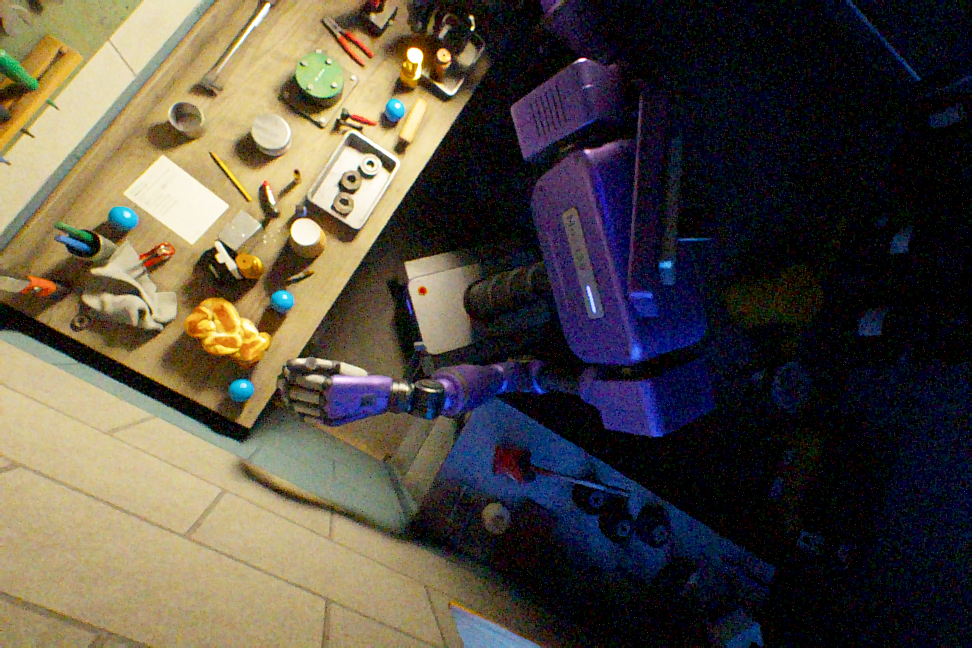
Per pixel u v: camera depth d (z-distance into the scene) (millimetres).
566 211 1054
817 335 3029
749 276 2841
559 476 1446
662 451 2748
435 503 1464
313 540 951
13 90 812
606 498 1583
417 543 1319
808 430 2734
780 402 2687
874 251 3005
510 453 1507
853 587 2467
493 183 2494
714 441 2867
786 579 2766
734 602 1802
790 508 2588
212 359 1257
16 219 1064
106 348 1185
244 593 655
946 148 3451
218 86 1263
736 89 3042
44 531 553
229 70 1300
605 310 1017
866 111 3414
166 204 1239
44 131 994
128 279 1173
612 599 1641
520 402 2488
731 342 2940
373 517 1322
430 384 1165
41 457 695
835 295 3080
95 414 944
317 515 1096
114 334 1192
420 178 2373
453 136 2437
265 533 863
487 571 1445
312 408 1055
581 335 1152
